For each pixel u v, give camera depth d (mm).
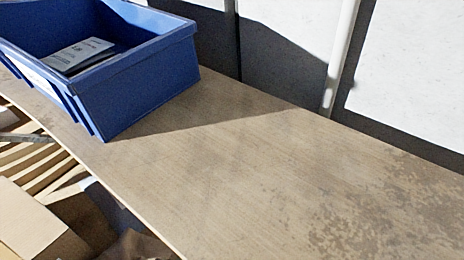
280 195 291
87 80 295
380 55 333
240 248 252
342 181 301
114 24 530
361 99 386
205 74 469
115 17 511
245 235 261
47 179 1180
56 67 450
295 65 423
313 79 417
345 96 400
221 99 417
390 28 308
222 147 344
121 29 524
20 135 813
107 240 722
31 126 883
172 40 367
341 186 297
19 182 1184
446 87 308
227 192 296
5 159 1274
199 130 368
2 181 679
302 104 462
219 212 279
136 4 448
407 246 248
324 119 376
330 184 299
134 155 339
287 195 291
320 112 418
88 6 521
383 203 281
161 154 339
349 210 276
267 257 246
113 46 546
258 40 441
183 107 405
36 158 1280
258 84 502
